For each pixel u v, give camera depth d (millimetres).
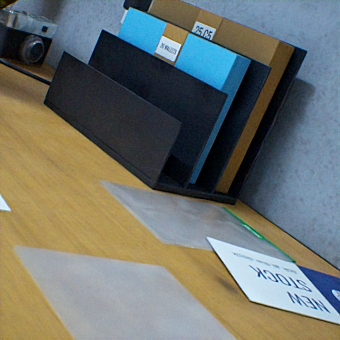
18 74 927
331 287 561
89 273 394
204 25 745
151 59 729
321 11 712
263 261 550
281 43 666
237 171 718
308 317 477
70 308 342
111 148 692
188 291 432
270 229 681
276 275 530
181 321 383
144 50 744
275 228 694
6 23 960
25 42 989
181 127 623
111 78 777
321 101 692
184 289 432
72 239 434
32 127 673
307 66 714
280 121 730
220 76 664
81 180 569
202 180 700
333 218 656
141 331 351
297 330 444
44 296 343
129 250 459
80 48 1068
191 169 657
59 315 330
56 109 780
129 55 759
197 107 665
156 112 649
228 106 675
